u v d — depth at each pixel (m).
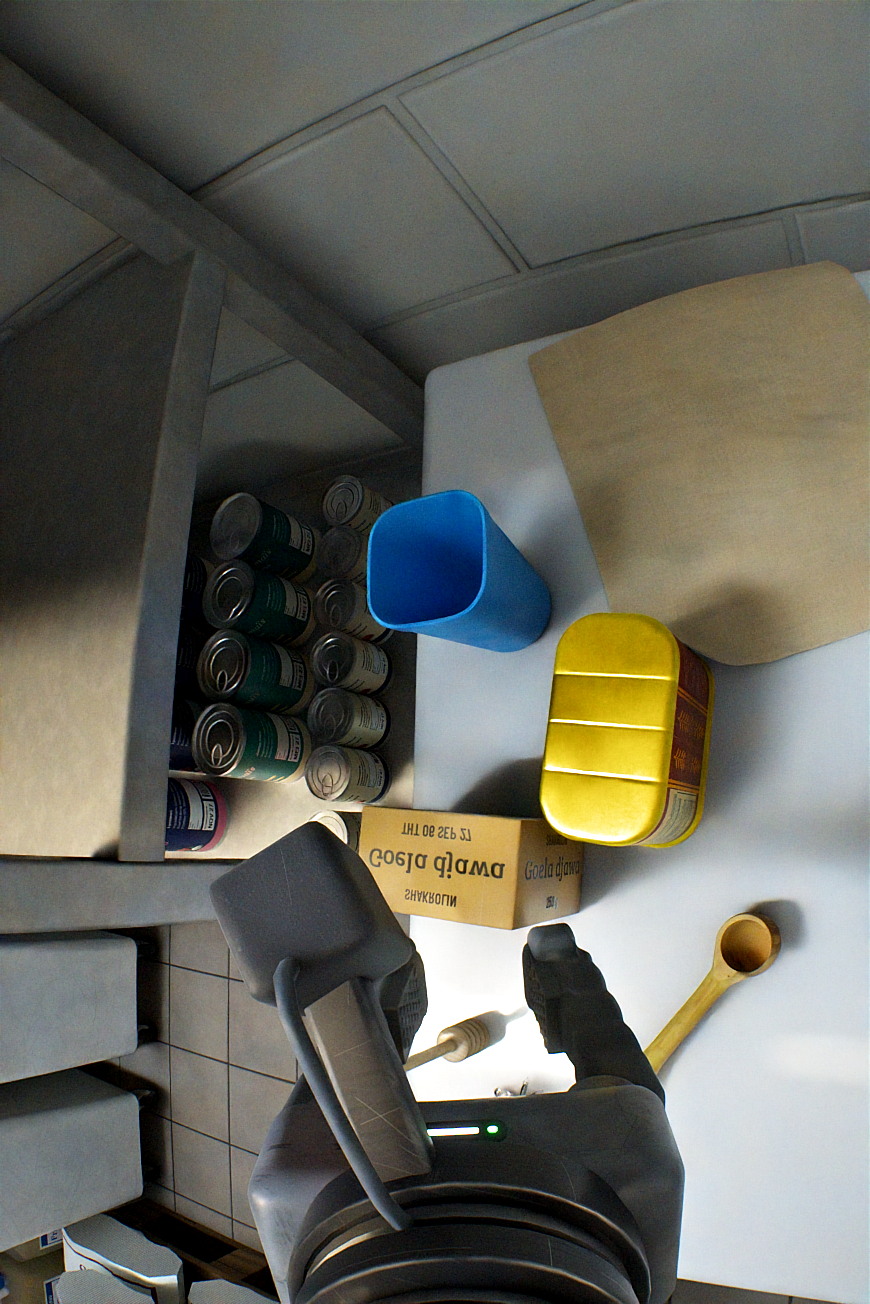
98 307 0.494
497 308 0.588
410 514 0.379
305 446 0.837
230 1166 1.560
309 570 0.862
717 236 0.479
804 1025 0.327
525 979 0.255
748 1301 0.982
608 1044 0.194
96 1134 1.478
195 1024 1.667
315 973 0.116
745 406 0.387
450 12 0.317
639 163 0.419
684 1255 0.331
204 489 0.948
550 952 0.246
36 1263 1.623
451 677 0.458
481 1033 0.404
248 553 0.790
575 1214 0.115
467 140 0.411
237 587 0.784
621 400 0.426
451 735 0.452
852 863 0.330
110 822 0.387
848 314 0.361
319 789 0.737
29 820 0.430
